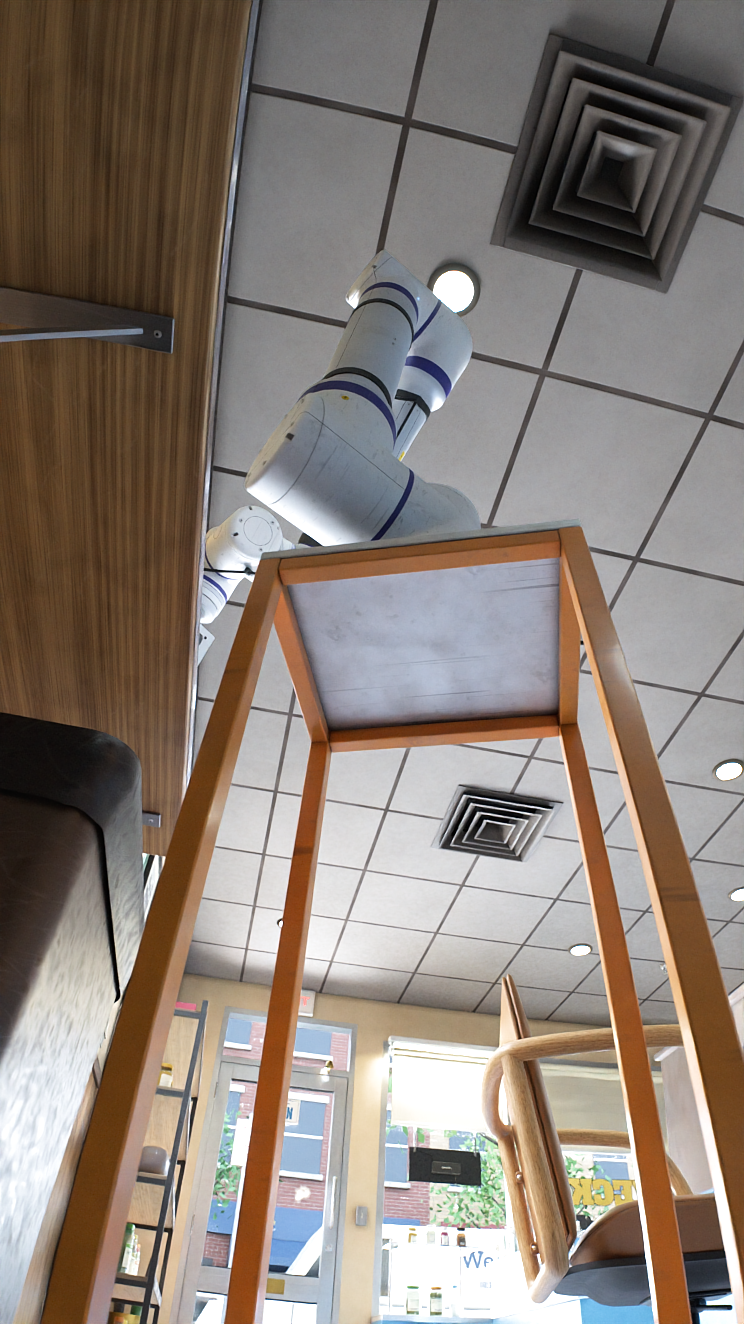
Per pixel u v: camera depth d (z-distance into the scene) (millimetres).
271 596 765
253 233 2125
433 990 5355
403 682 935
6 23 528
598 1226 1103
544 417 2477
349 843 4152
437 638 885
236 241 2141
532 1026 5608
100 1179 356
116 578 909
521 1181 1546
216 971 5291
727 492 2630
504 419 2487
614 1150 4962
